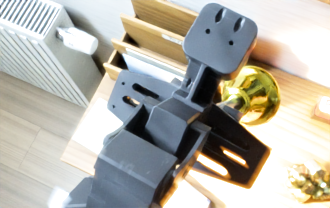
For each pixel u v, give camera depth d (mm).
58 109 1825
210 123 392
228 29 345
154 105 343
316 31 761
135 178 288
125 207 301
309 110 911
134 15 938
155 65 851
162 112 331
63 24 1128
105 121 925
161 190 291
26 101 1846
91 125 924
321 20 726
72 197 345
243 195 869
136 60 835
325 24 731
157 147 310
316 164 821
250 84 570
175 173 295
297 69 918
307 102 916
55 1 1174
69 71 1271
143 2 873
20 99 1851
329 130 895
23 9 1093
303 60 873
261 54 928
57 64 1221
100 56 1440
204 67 345
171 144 333
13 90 1865
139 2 881
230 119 385
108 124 923
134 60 840
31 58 1294
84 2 1094
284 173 835
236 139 402
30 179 1745
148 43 931
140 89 425
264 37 858
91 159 912
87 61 1361
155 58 861
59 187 1728
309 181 823
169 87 399
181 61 940
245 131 383
